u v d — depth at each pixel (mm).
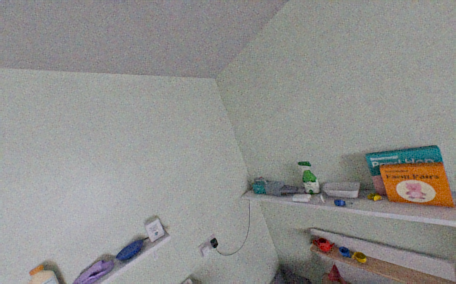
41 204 636
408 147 658
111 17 587
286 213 1284
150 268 839
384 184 662
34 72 691
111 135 834
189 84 1227
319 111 866
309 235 1180
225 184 1280
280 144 1120
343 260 898
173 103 1106
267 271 1414
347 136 806
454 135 564
